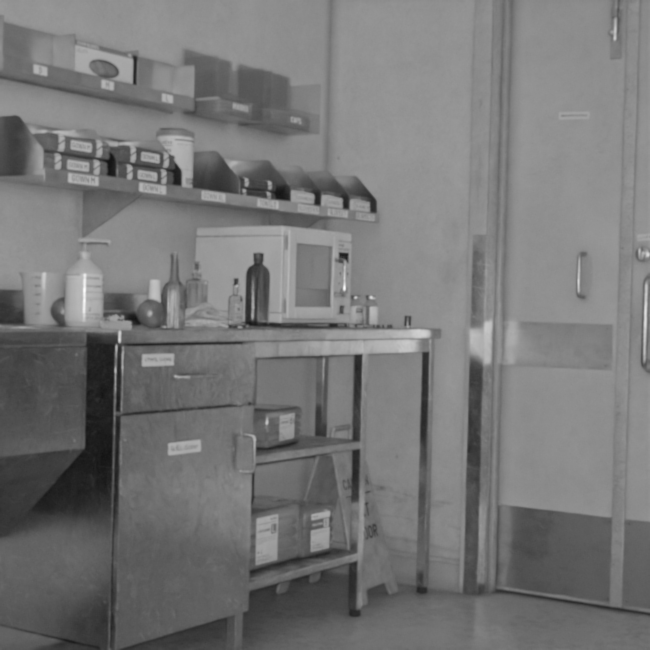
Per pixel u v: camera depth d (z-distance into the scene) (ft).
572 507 14.325
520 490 14.668
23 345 9.270
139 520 10.494
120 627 10.348
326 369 15.367
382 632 12.824
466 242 14.659
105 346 10.387
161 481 10.704
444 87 14.814
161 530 10.723
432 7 14.899
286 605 13.859
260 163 13.849
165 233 13.274
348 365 15.525
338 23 15.603
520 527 14.664
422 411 14.588
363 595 13.959
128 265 12.830
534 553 14.570
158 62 13.051
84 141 11.142
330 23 15.653
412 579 15.034
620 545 13.997
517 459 14.688
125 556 10.370
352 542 13.436
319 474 14.347
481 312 14.507
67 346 9.646
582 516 14.257
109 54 12.126
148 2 12.955
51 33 11.882
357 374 13.402
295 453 12.419
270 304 12.714
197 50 13.606
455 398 14.736
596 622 13.471
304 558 13.059
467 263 14.652
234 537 11.546
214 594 11.334
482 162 14.506
